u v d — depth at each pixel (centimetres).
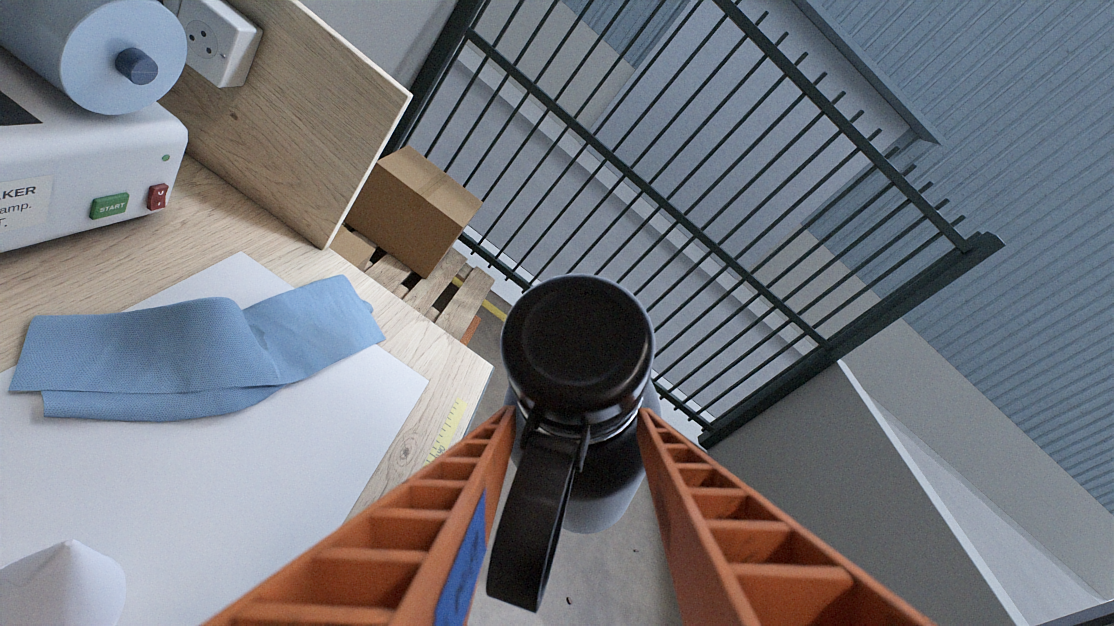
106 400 36.0
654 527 211.2
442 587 7.5
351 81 53.1
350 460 46.2
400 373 57.8
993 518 279.2
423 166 203.3
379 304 64.0
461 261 231.3
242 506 37.8
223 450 39.7
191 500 36.0
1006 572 207.6
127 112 40.3
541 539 12.9
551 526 13.0
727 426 282.6
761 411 274.1
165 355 39.9
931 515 170.7
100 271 43.4
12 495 30.2
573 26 200.6
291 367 48.3
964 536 167.7
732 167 217.4
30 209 37.1
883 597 6.5
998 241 213.1
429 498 10.1
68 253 42.7
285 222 62.7
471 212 202.6
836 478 210.2
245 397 42.4
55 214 39.3
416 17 175.8
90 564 25.5
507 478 176.3
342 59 52.1
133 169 42.9
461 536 8.7
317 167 58.4
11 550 28.7
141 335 40.0
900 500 182.5
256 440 41.9
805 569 7.1
